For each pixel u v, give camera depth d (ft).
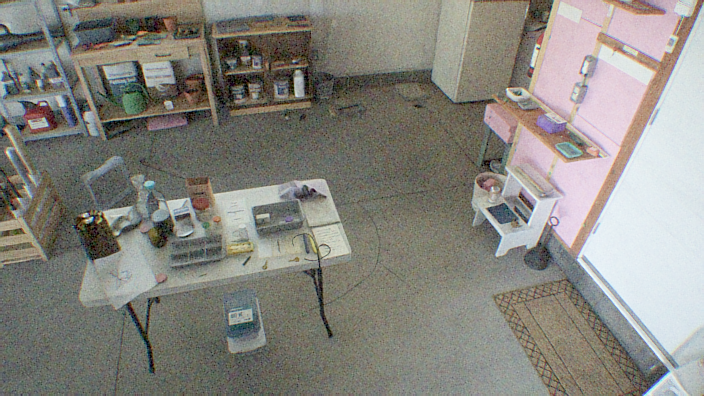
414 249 9.757
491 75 14.818
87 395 6.902
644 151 6.732
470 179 11.869
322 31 14.594
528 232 9.343
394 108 15.072
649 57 6.277
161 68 13.283
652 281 6.920
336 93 15.940
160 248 6.362
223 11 13.328
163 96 13.904
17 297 8.431
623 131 7.101
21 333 7.769
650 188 6.724
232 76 14.428
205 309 8.387
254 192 7.442
